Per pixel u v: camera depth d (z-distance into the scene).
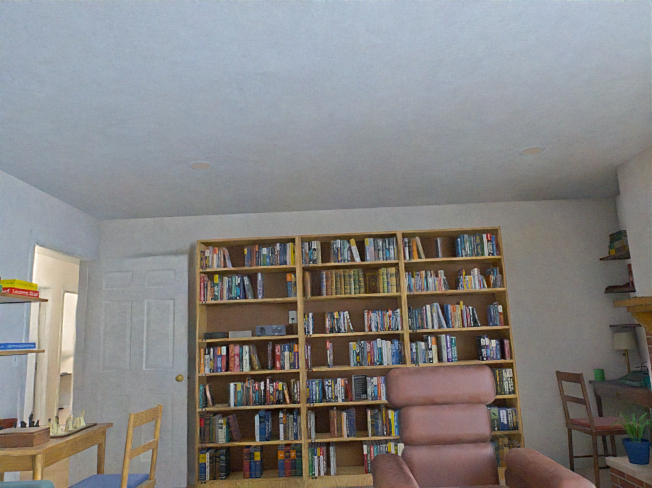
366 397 4.380
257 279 4.466
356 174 3.829
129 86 2.388
